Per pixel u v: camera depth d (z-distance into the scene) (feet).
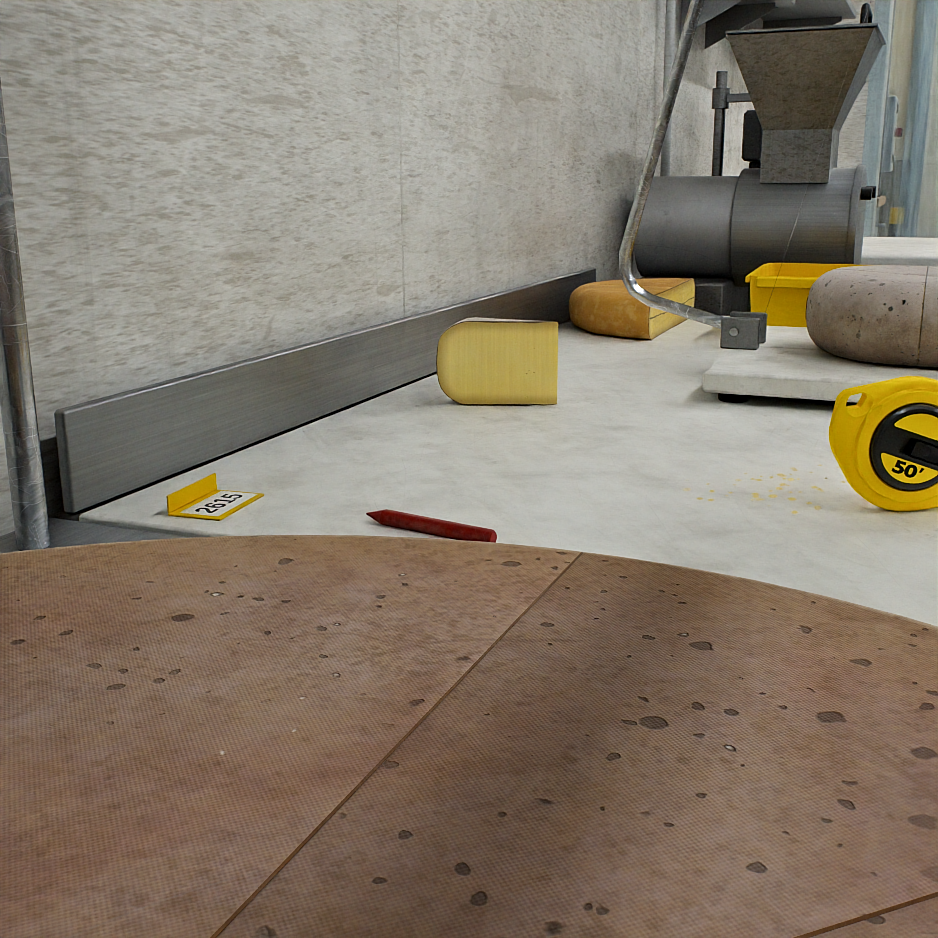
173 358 3.195
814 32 6.537
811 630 1.157
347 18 3.929
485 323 3.910
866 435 2.633
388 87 4.263
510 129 5.496
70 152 2.744
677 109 8.837
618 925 0.702
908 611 2.090
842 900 0.725
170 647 1.124
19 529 2.441
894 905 0.720
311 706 0.997
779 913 0.713
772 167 7.034
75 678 1.056
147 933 0.697
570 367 4.781
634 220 4.613
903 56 23.362
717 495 2.855
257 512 2.732
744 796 0.848
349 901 0.727
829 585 2.224
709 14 8.516
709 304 7.132
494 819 0.819
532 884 0.743
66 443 2.684
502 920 0.707
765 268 6.023
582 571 1.335
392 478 3.034
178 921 0.708
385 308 4.412
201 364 3.321
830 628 1.162
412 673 1.062
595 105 6.779
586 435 3.524
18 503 2.423
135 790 0.861
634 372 4.650
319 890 0.738
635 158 7.781
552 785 0.865
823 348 4.261
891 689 1.023
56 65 2.675
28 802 0.845
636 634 1.150
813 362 4.159
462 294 5.124
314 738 0.940
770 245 7.036
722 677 1.050
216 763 0.900
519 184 5.684
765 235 7.026
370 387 4.128
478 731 0.950
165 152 3.078
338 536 1.471
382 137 4.255
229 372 3.280
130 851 0.783
